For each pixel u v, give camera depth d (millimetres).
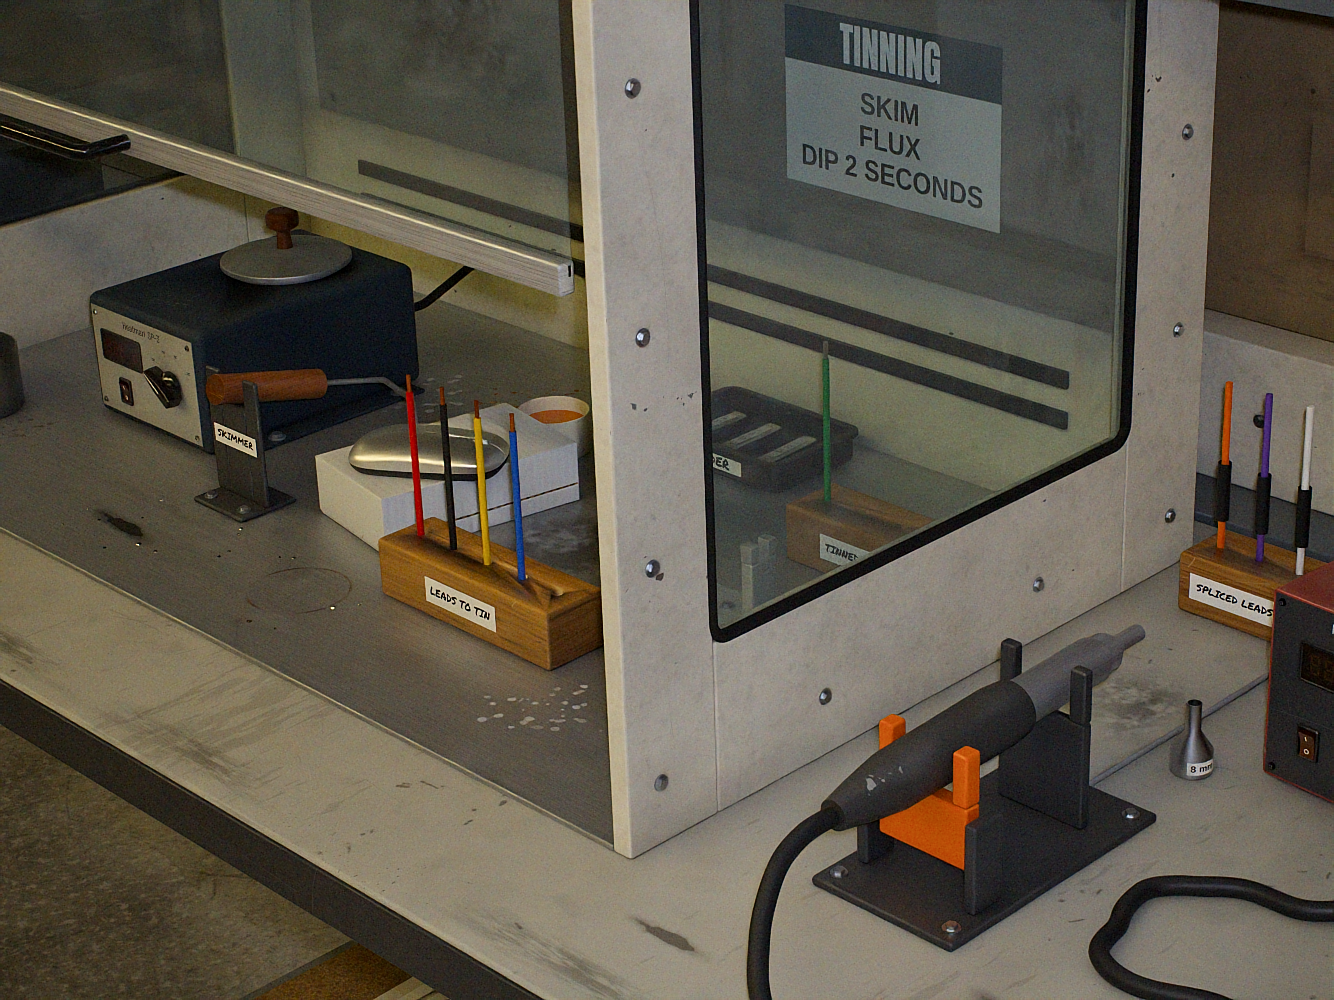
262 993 2669
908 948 1410
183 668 1730
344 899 1492
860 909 1446
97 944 3067
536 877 1487
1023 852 1481
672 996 1378
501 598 1710
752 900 1458
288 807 1565
